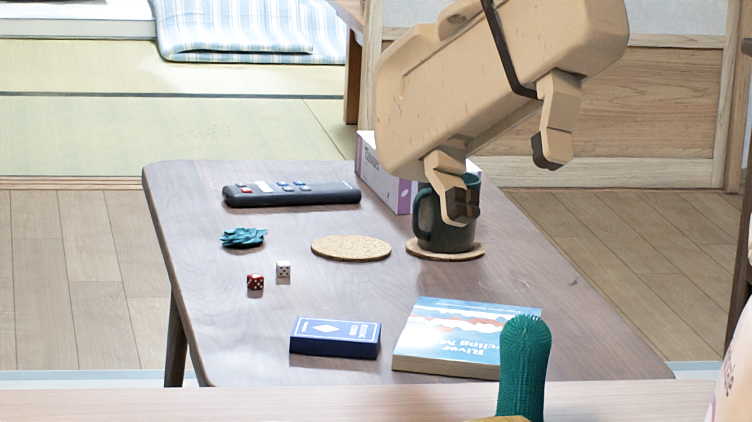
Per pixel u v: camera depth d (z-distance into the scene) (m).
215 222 2.504
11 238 3.824
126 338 3.298
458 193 1.124
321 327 2.069
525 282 2.331
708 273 3.870
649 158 4.467
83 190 4.202
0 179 4.238
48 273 3.620
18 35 5.820
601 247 4.007
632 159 4.459
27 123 4.779
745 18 4.394
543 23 1.062
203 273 2.291
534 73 1.065
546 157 1.056
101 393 1.082
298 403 1.086
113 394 1.081
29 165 4.384
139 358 3.207
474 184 2.393
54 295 3.497
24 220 3.951
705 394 1.136
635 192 4.461
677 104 4.455
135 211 4.065
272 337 2.086
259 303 2.196
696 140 4.489
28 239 3.824
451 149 1.149
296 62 5.666
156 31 5.843
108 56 5.647
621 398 1.122
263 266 2.332
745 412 0.683
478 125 1.136
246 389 1.102
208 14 5.850
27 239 3.824
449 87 1.129
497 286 2.309
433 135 1.136
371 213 2.590
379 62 1.184
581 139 4.431
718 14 4.406
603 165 4.448
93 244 3.818
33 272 3.621
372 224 2.538
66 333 3.304
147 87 5.262
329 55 5.701
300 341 2.038
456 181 1.146
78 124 4.798
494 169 4.398
